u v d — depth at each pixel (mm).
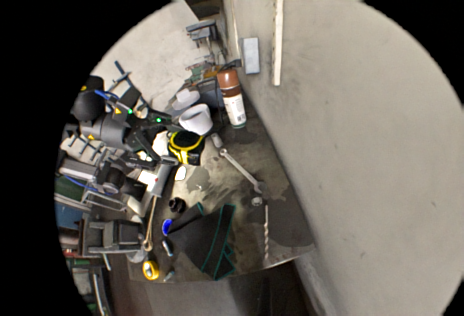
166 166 290
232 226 255
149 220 255
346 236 131
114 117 54
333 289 190
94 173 101
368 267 91
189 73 1250
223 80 211
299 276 658
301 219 259
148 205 274
